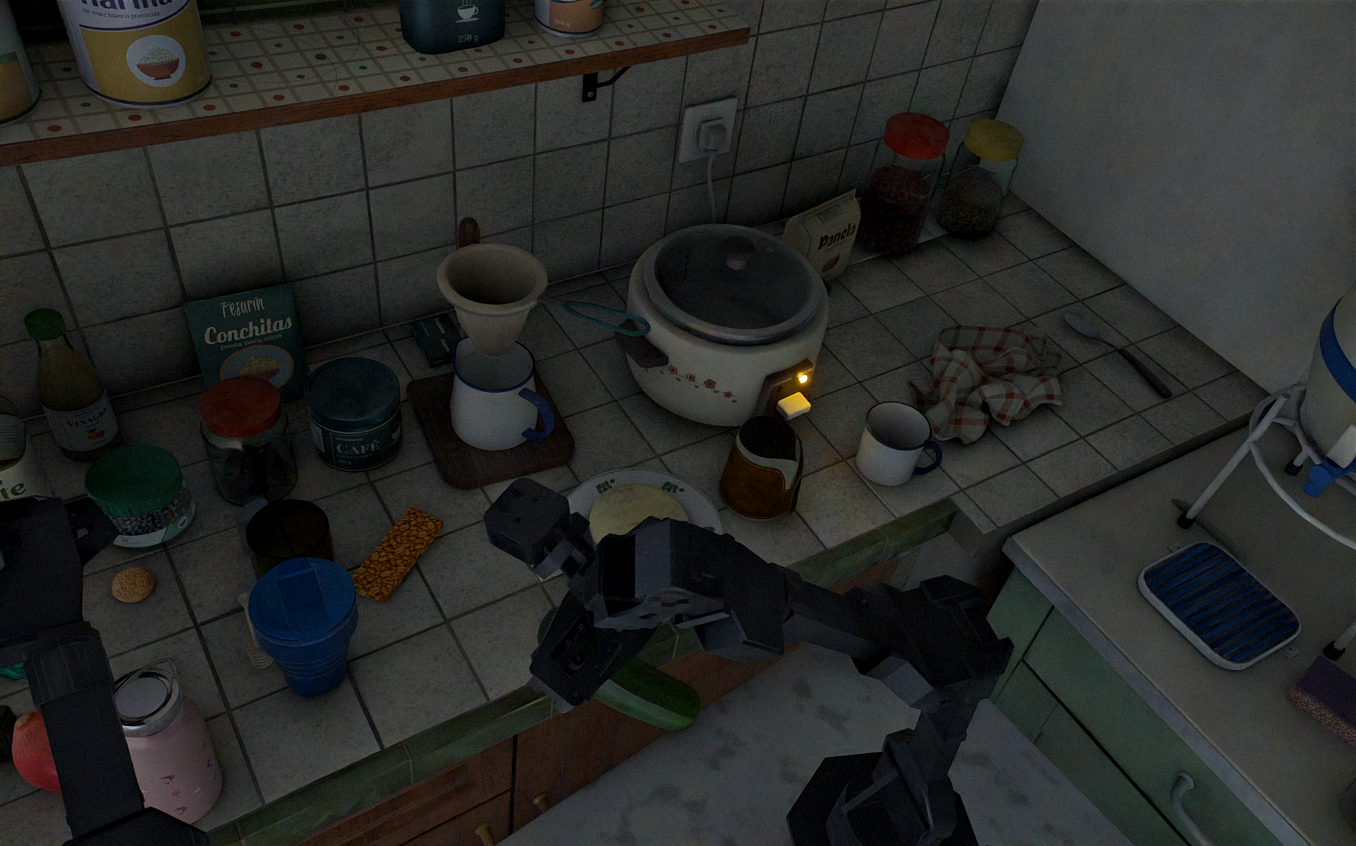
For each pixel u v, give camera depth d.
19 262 1.186
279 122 1.060
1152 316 1.733
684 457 1.403
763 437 1.362
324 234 1.348
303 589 1.052
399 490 1.308
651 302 1.369
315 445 1.310
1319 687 1.280
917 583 1.626
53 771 0.987
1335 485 1.553
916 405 1.524
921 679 0.858
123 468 1.187
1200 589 1.390
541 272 1.235
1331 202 1.491
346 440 1.275
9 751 1.050
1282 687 1.309
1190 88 1.604
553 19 1.201
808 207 1.800
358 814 1.140
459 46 1.161
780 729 1.324
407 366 1.449
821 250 1.614
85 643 0.830
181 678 1.116
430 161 1.358
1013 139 1.728
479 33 1.163
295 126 1.238
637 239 1.637
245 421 1.184
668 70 1.460
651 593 0.693
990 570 1.757
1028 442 1.505
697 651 1.319
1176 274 1.710
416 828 1.230
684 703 0.891
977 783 1.312
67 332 1.266
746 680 1.464
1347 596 1.418
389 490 1.306
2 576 0.828
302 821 1.052
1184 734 1.274
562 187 1.494
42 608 0.828
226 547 1.225
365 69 1.114
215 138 1.201
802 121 1.660
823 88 1.637
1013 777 1.324
